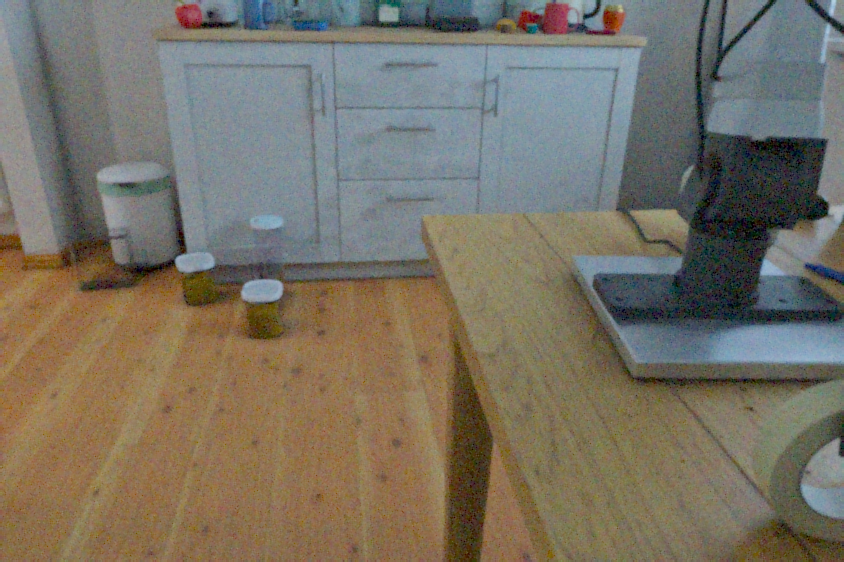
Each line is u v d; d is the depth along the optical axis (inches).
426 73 80.93
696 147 110.53
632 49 83.13
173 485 54.12
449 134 84.67
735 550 12.69
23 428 60.57
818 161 17.60
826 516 12.63
